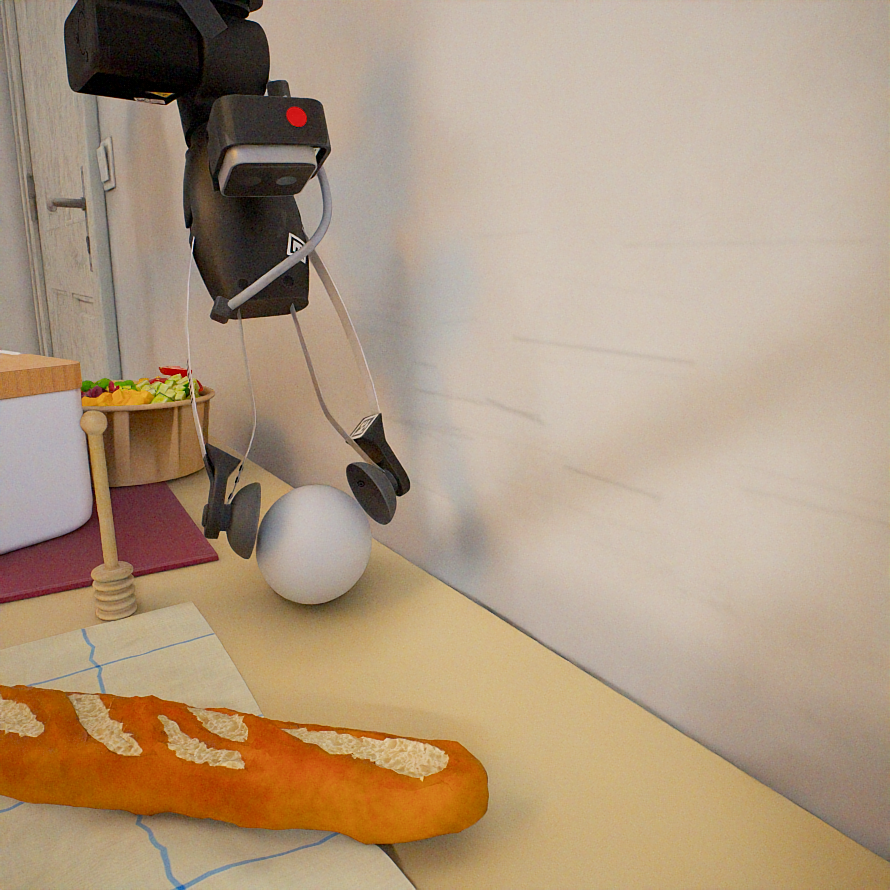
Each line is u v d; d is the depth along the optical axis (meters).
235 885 0.191
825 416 0.253
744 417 0.280
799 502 0.265
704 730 0.316
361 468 0.367
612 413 0.336
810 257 0.250
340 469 0.589
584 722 0.279
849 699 0.259
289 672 0.310
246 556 0.341
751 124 0.261
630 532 0.337
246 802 0.211
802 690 0.274
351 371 0.550
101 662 0.312
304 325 0.611
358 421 0.551
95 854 0.203
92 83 0.358
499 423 0.408
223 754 0.220
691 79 0.279
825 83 0.238
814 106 0.242
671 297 0.300
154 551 0.429
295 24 0.552
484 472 0.426
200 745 0.223
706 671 0.311
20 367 0.413
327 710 0.284
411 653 0.327
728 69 0.265
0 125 2.046
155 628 0.343
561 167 0.342
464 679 0.307
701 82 0.275
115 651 0.322
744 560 0.288
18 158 2.057
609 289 0.328
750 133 0.262
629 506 0.335
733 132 0.267
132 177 1.047
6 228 2.111
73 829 0.218
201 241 0.365
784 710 0.282
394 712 0.283
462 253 0.415
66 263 1.700
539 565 0.395
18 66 1.945
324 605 0.372
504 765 0.254
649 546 0.328
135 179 1.034
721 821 0.229
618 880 0.206
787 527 0.271
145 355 1.125
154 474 0.560
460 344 0.429
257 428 0.741
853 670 0.256
